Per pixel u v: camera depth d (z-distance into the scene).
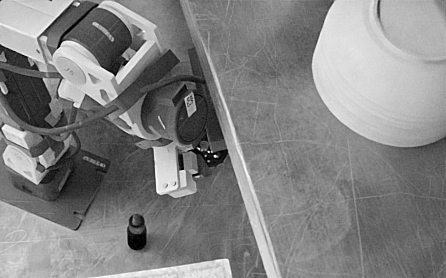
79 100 0.728
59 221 1.059
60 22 0.685
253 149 0.554
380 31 0.515
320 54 0.566
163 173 0.804
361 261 0.519
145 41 0.715
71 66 0.670
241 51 0.595
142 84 0.677
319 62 0.568
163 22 1.380
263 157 0.551
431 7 0.535
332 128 0.567
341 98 0.552
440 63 0.511
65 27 0.678
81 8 0.693
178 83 0.689
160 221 1.081
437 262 0.522
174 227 1.078
